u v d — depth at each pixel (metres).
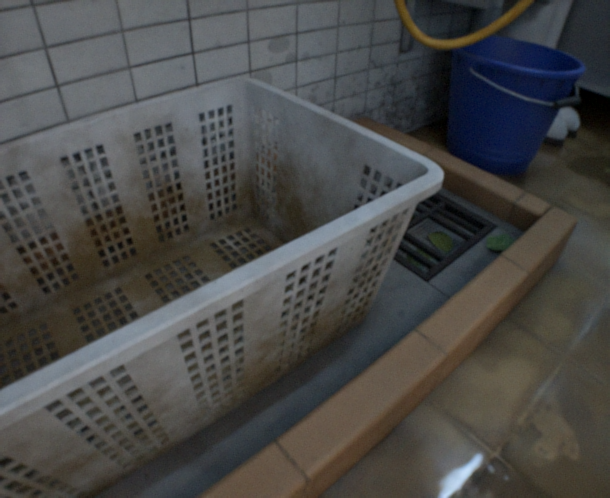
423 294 0.563
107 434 0.300
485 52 0.951
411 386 0.408
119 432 0.402
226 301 0.268
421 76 0.985
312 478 0.343
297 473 0.340
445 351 0.439
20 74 0.451
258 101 0.571
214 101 0.565
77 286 0.549
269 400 0.441
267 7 0.622
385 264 0.453
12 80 0.448
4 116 0.462
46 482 0.286
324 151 0.500
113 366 0.232
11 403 0.198
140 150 0.615
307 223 0.575
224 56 0.622
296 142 0.536
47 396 0.210
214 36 0.593
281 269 0.288
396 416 0.429
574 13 1.005
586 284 0.650
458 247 0.642
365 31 0.786
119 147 0.507
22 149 0.433
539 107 0.781
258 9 0.614
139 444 0.345
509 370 0.525
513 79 0.749
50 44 0.455
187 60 0.586
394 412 0.411
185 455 0.391
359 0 0.733
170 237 0.648
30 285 0.504
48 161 0.458
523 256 0.559
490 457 0.437
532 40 0.954
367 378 0.413
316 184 0.533
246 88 0.580
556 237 0.594
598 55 1.006
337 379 0.462
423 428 0.466
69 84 0.495
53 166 0.464
